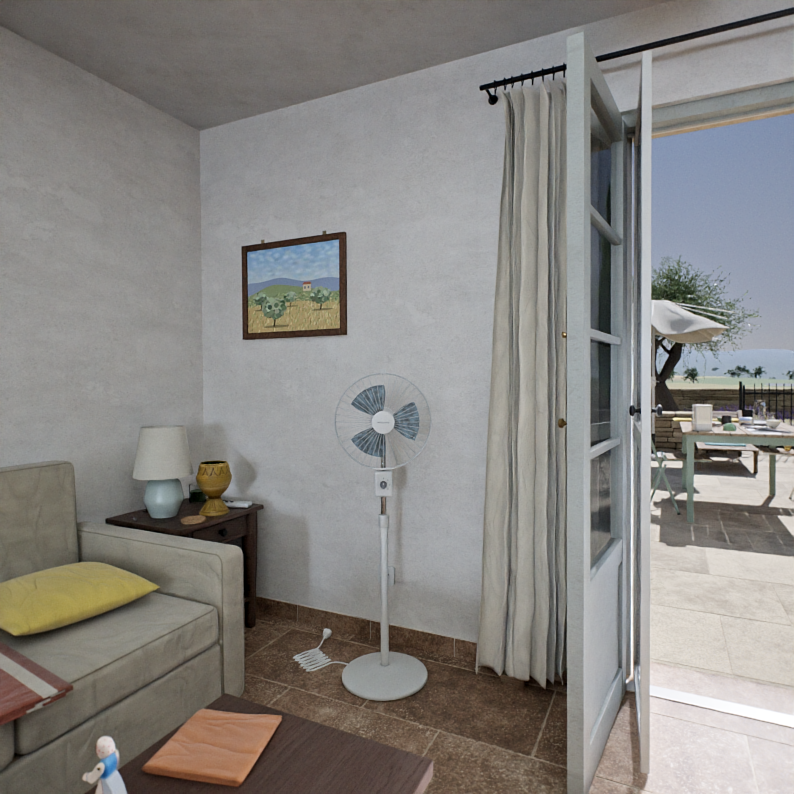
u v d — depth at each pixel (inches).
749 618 104.93
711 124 82.69
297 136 103.13
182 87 96.94
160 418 105.23
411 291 93.51
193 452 112.60
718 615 106.41
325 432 101.75
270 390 107.16
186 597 74.52
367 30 81.46
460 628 90.88
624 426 77.82
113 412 96.28
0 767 47.74
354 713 75.82
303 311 102.76
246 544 101.68
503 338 82.92
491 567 83.60
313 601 103.72
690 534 161.51
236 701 47.99
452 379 90.59
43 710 50.89
